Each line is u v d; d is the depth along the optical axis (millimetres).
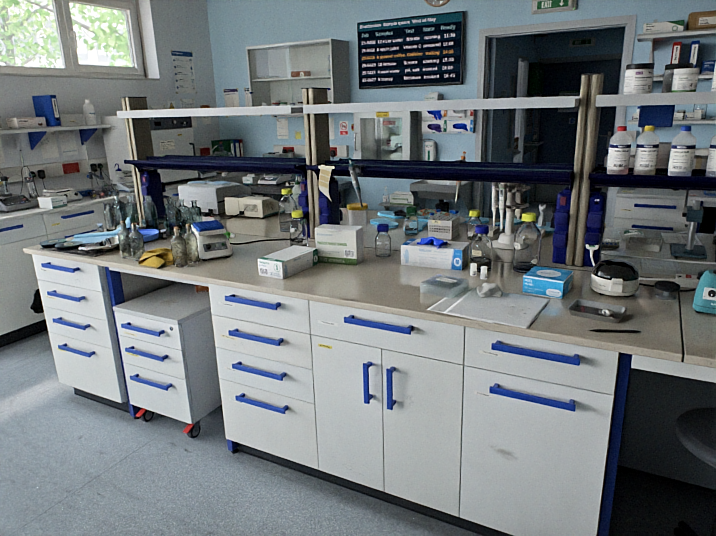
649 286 1925
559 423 1668
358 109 2345
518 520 1832
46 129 4252
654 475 2303
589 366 1576
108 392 2812
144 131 3242
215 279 2160
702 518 2062
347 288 2002
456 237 2709
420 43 4864
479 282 2023
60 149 4658
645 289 1896
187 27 5727
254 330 2186
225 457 2510
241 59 5904
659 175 1875
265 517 2134
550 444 1701
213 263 2381
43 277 2813
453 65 4778
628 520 2063
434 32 4779
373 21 5017
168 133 4843
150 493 2288
